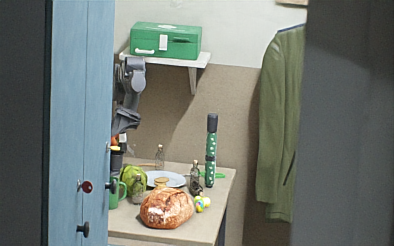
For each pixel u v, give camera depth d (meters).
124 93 4.219
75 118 2.306
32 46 2.063
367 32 0.586
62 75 2.161
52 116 2.102
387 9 0.571
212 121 4.346
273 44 4.442
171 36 4.446
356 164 0.600
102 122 2.602
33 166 2.108
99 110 2.556
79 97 2.331
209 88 4.684
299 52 4.432
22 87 2.081
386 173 0.587
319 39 0.590
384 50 0.575
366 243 0.596
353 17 0.585
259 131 4.688
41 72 2.070
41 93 2.078
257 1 4.585
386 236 0.594
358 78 0.591
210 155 4.373
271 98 4.488
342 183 0.603
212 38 4.642
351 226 0.607
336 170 0.602
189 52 4.450
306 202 0.608
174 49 4.454
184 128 4.733
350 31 0.587
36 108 2.085
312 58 0.593
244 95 4.668
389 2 0.570
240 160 4.724
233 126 4.700
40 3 2.045
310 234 0.611
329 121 0.598
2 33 2.067
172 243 3.843
